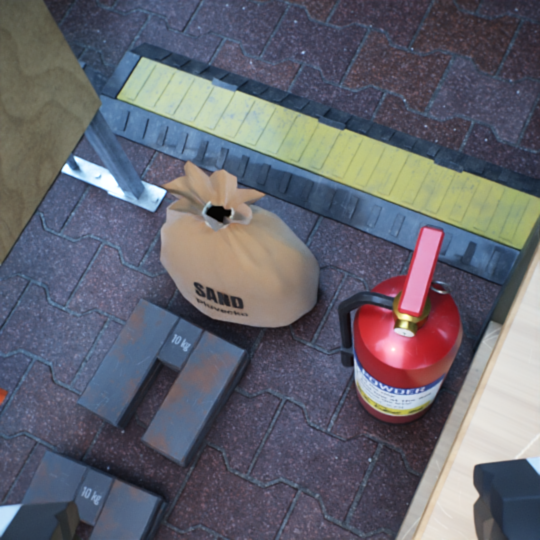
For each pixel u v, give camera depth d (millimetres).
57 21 1642
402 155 1372
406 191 1347
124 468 1295
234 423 1296
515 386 382
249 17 1579
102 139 1257
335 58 1517
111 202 1474
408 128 1443
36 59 998
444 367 926
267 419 1292
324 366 1310
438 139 1427
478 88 1452
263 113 1440
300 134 1414
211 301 1257
